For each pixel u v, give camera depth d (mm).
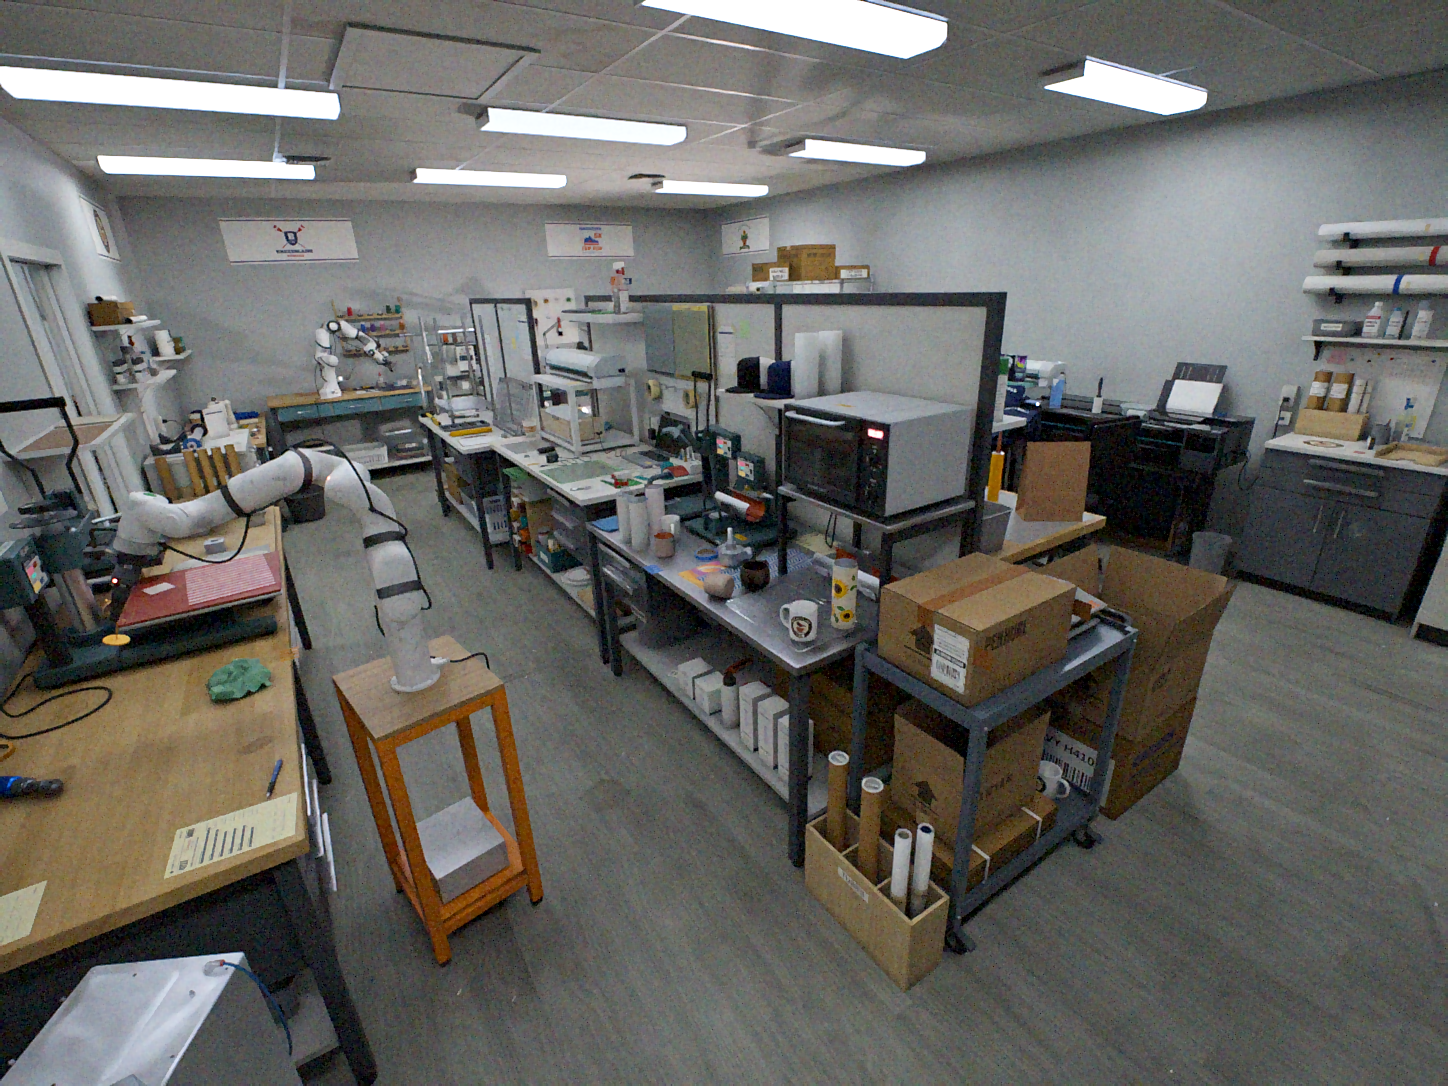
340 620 3942
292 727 1650
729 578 2226
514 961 1900
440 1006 1783
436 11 2228
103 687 1835
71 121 3304
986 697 1659
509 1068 1634
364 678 1835
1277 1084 1536
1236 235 4056
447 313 7304
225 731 1642
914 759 1945
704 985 1818
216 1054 969
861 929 1880
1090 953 1862
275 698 1773
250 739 1610
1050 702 2422
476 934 1984
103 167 4132
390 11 2210
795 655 1895
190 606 1957
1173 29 2611
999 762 1853
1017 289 5334
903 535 1952
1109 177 4577
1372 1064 1564
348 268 6682
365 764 1941
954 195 5608
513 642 3632
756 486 2842
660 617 3062
